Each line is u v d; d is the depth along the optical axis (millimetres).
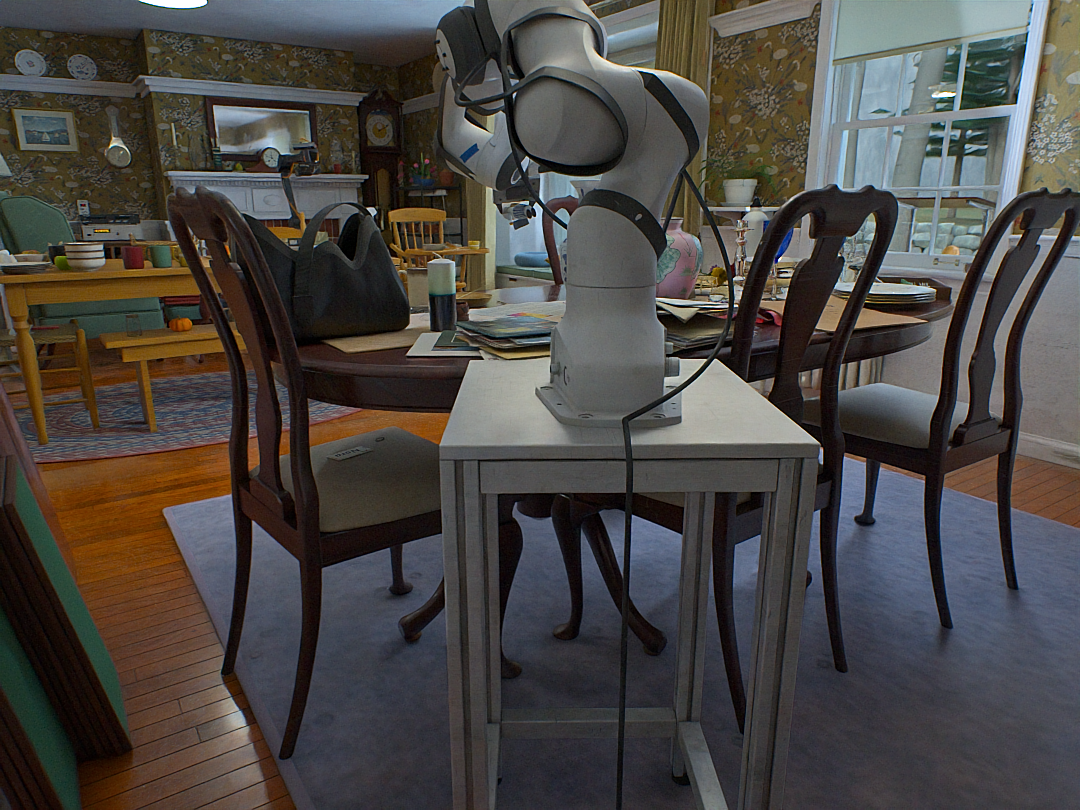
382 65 7300
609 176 899
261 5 5092
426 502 1424
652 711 1311
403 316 1536
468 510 764
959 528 2369
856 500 2594
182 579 2080
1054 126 2819
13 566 1261
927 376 3376
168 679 1642
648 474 758
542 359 1251
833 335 1514
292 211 4684
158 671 1671
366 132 7126
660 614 1880
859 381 3506
